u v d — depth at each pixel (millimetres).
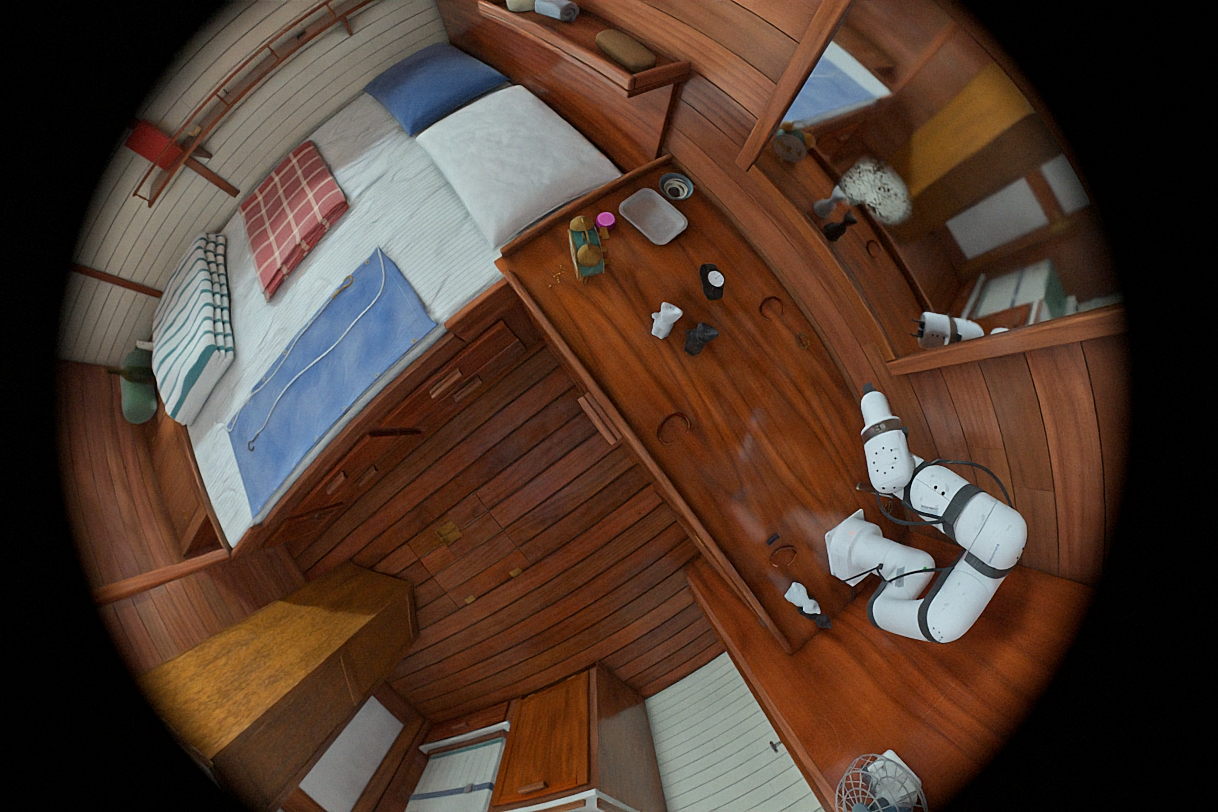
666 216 701
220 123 531
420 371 915
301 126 847
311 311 853
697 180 696
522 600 1482
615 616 1481
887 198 317
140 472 688
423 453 1525
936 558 512
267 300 833
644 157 760
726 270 697
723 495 665
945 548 507
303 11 427
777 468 669
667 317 587
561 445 1535
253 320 846
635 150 765
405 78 781
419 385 1001
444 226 869
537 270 692
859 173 331
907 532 659
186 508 763
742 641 817
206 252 753
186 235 729
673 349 683
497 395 1547
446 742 1147
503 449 1531
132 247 506
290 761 375
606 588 1491
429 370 954
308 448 805
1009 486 303
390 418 991
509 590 1485
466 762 984
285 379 826
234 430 808
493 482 1521
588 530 1511
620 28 443
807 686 512
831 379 684
